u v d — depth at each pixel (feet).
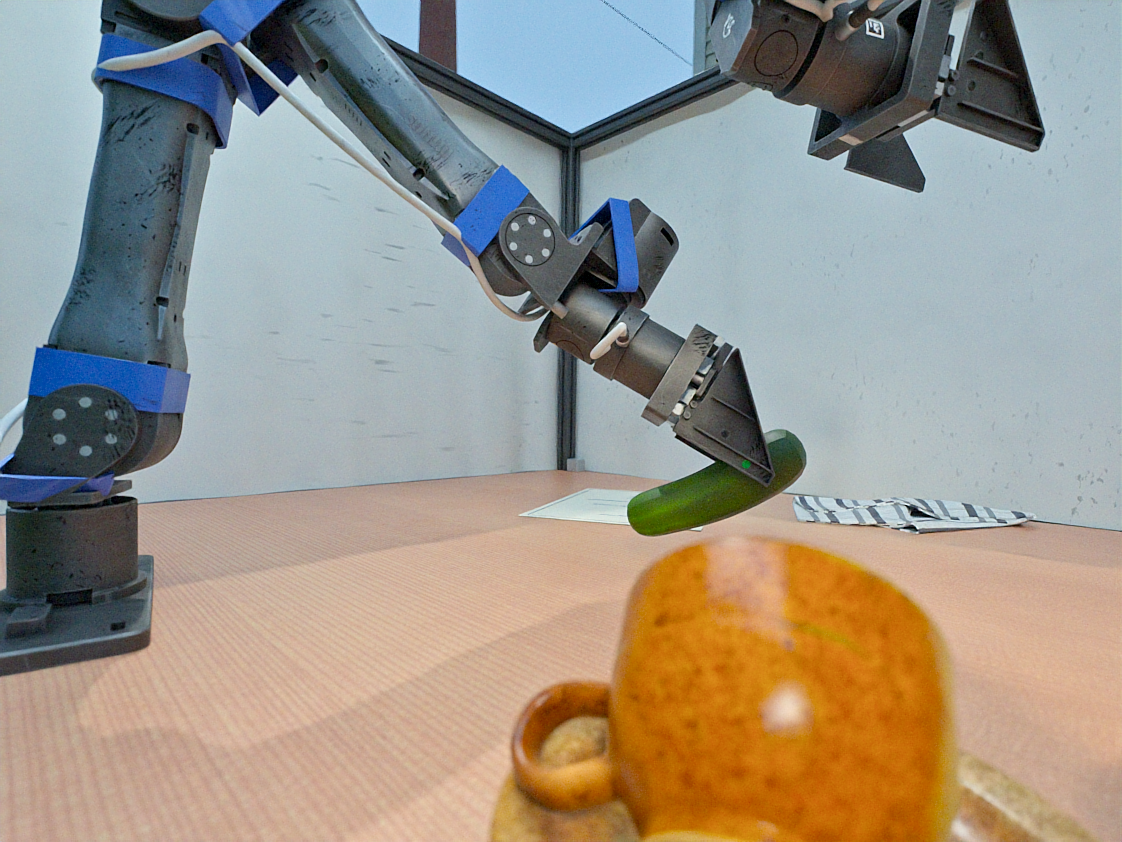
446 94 3.357
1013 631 1.107
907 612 0.412
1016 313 2.391
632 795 0.400
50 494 1.018
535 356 4.007
